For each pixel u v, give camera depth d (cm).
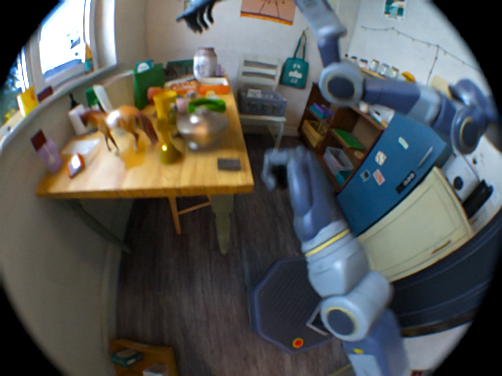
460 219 21.2
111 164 30.6
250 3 69.3
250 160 151.1
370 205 85.9
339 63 19.1
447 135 10.7
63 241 32.6
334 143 142.3
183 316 62.2
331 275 11.9
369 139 110.5
